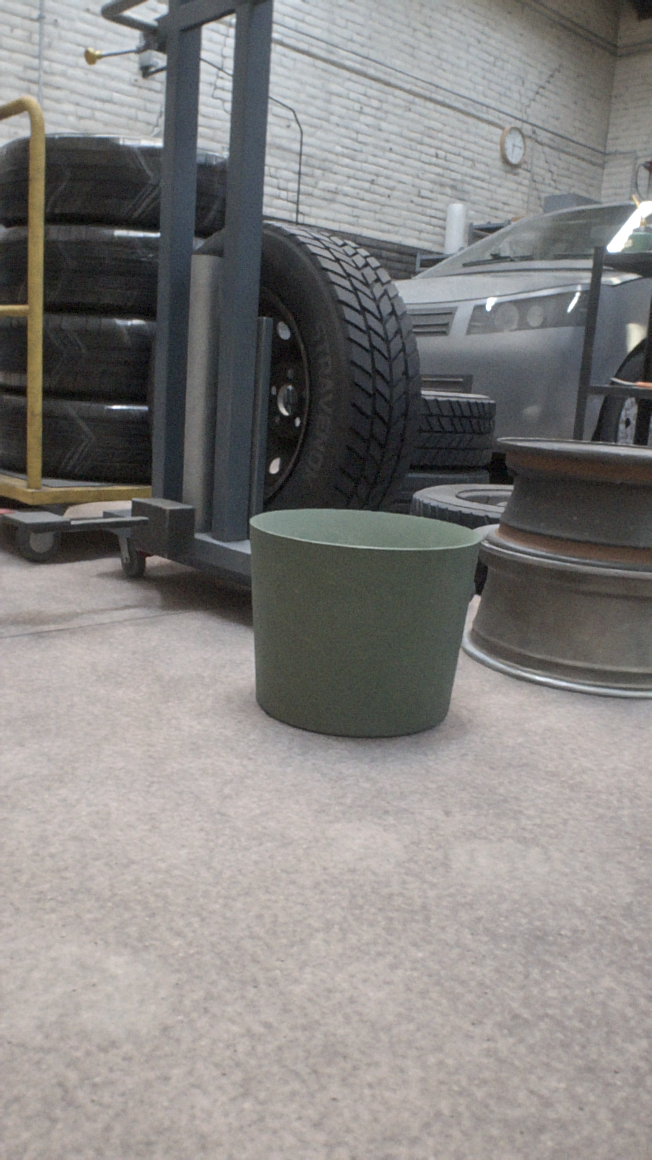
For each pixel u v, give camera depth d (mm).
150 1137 522
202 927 729
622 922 775
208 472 1686
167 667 1357
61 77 4991
